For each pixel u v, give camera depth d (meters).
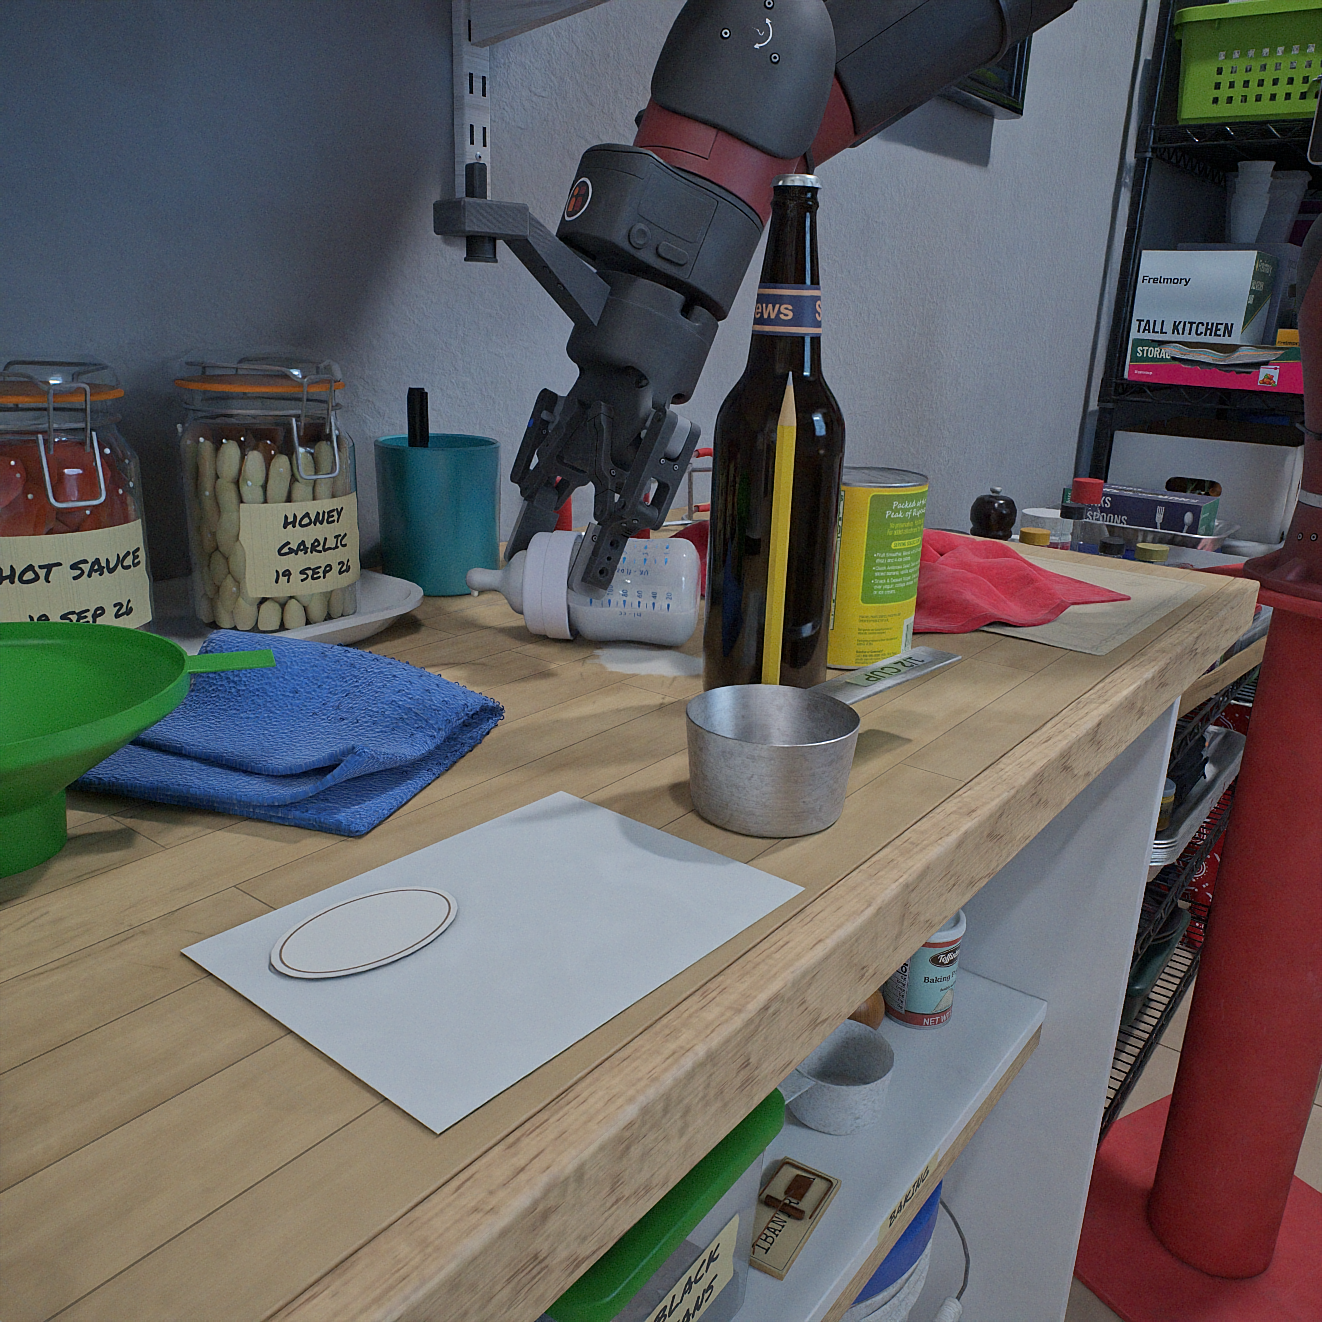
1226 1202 1.282
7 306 0.579
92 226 0.604
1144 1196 1.426
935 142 1.349
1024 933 1.035
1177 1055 1.724
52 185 0.584
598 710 0.543
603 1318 0.529
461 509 0.717
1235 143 1.756
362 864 0.389
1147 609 0.771
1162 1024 1.678
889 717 0.550
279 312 0.704
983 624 0.698
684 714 0.542
